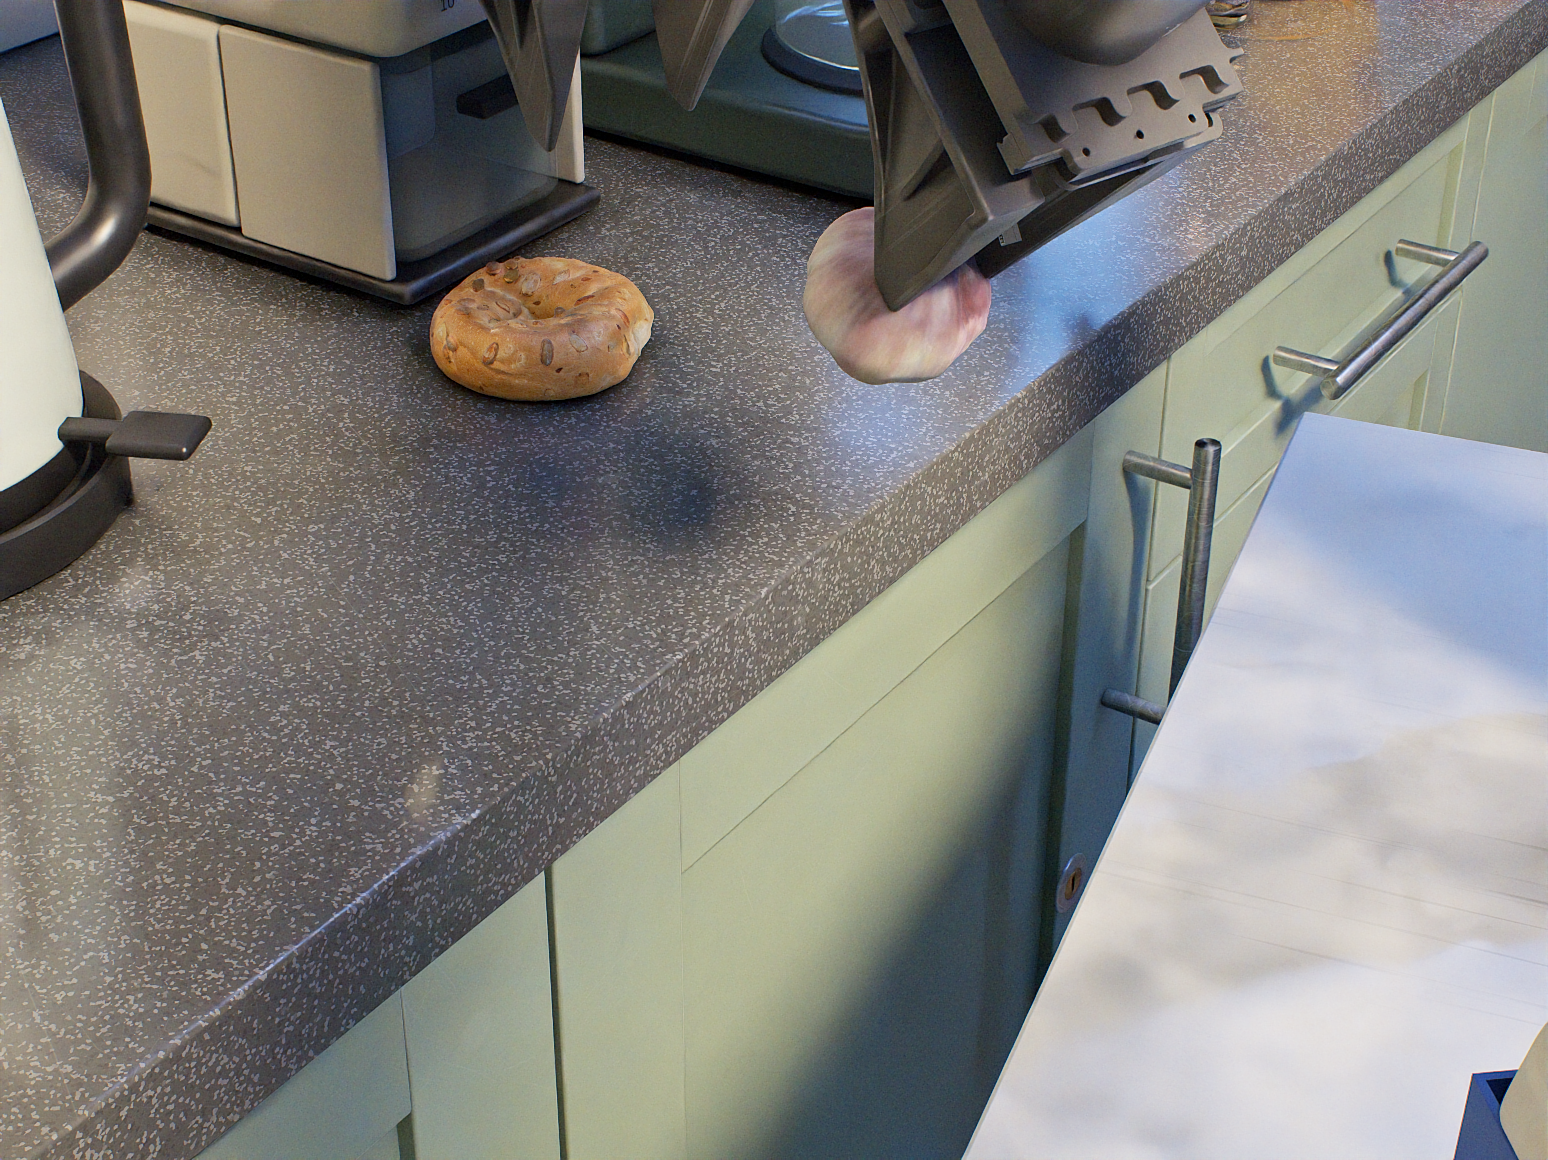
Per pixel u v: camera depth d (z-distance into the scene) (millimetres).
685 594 828
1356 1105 638
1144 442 1130
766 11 1214
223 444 916
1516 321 1640
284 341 990
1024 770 1147
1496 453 939
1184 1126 632
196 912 685
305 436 922
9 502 823
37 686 779
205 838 713
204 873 700
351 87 967
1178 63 643
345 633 807
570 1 814
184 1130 652
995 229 645
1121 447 1109
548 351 932
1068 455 1062
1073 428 1006
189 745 753
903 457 910
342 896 691
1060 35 617
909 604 974
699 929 923
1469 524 893
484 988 794
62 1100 622
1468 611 843
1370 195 1293
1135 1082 645
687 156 1159
